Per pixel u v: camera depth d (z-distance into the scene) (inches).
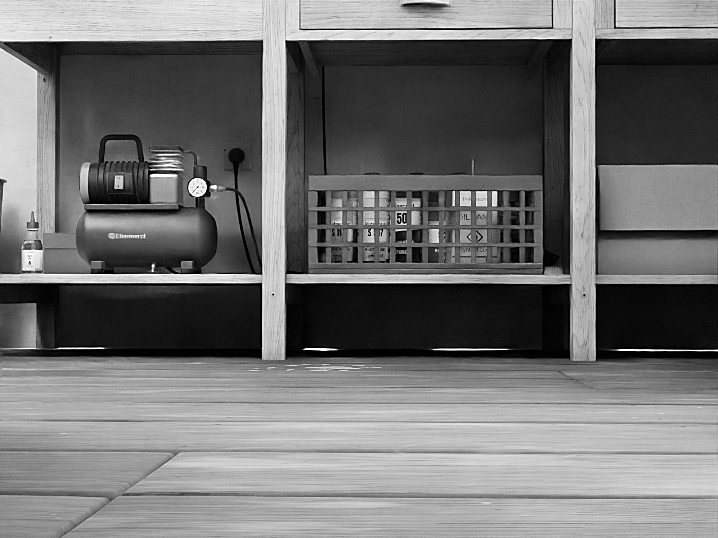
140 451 45.69
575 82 109.85
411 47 118.94
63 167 135.57
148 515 31.96
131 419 56.81
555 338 130.89
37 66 128.44
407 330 134.26
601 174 112.04
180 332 134.92
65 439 49.18
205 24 110.91
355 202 121.79
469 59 124.89
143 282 111.40
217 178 135.09
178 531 29.83
